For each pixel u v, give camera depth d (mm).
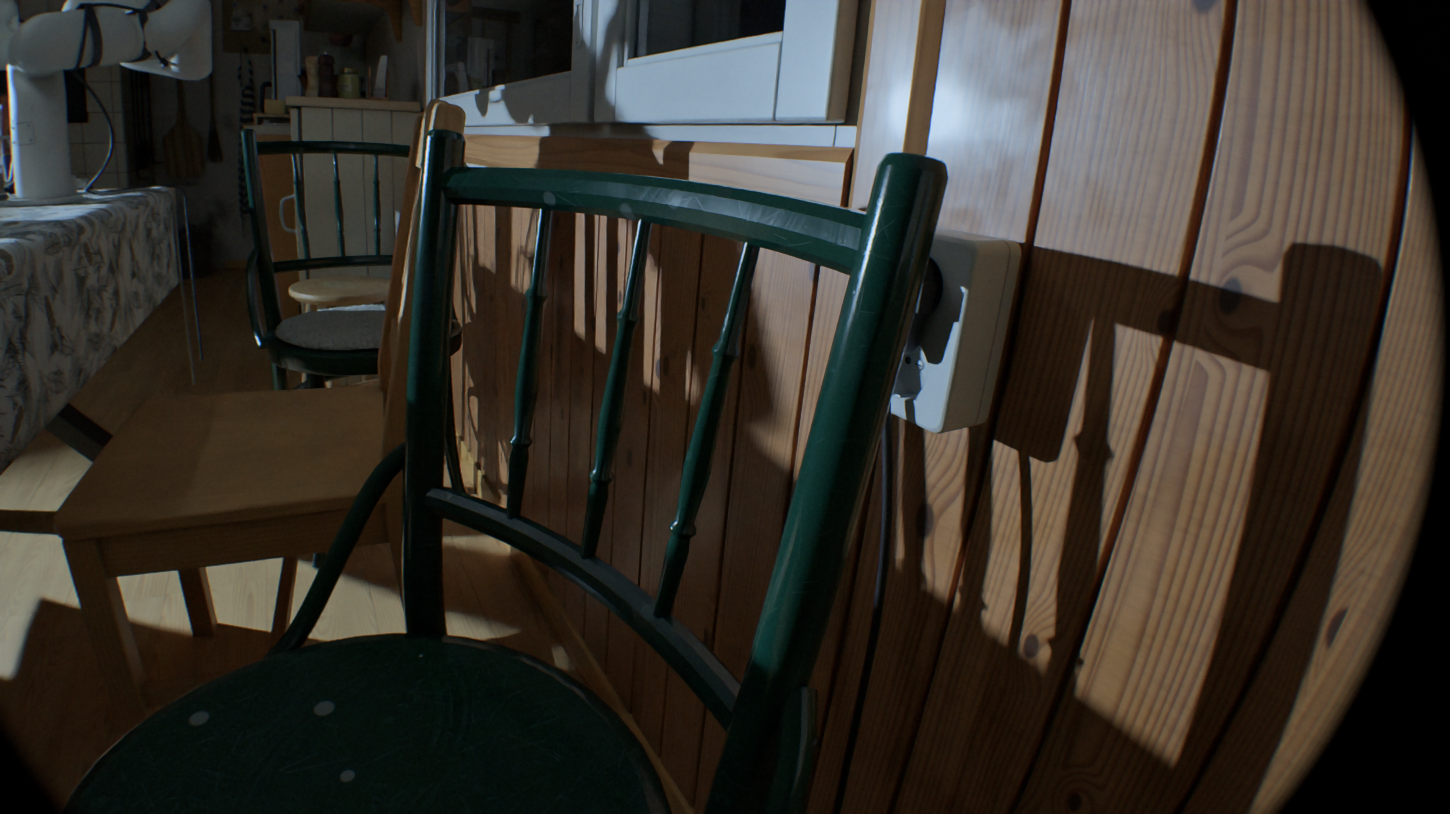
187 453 843
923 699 476
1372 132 227
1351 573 243
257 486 782
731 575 689
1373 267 234
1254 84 269
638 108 768
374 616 1219
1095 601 363
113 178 3091
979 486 428
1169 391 317
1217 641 297
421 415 541
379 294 1828
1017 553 400
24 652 977
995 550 414
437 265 526
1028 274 383
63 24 912
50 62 914
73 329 791
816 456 304
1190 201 301
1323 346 255
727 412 672
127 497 724
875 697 516
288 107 1961
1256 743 275
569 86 945
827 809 575
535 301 497
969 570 432
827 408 300
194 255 3769
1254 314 280
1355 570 241
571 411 1065
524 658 545
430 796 412
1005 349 401
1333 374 252
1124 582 341
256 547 765
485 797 416
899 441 479
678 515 407
